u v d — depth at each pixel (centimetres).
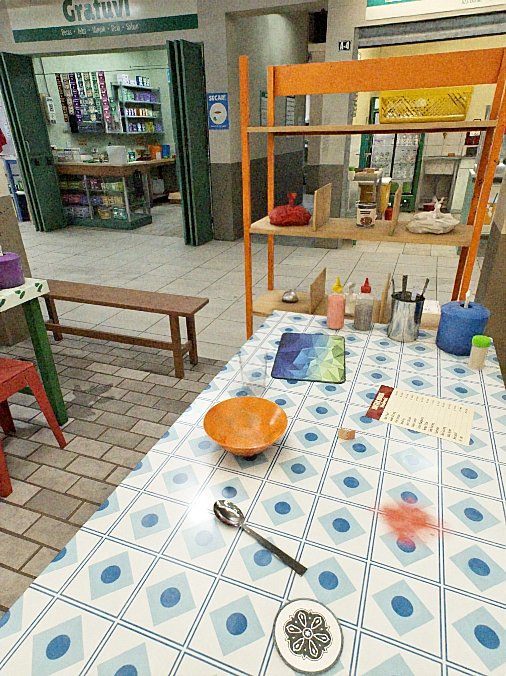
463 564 64.6
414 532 69.4
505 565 64.5
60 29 534.1
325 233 175.7
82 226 666.0
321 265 462.4
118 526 71.3
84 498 173.9
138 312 349.5
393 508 73.6
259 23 547.7
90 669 53.1
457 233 170.8
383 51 701.5
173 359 277.2
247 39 522.0
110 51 541.9
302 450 87.1
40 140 594.3
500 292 172.6
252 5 451.1
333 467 82.6
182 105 479.1
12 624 58.0
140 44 507.2
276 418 89.6
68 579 63.3
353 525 70.7
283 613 58.1
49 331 318.8
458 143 715.3
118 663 53.5
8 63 539.1
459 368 115.7
